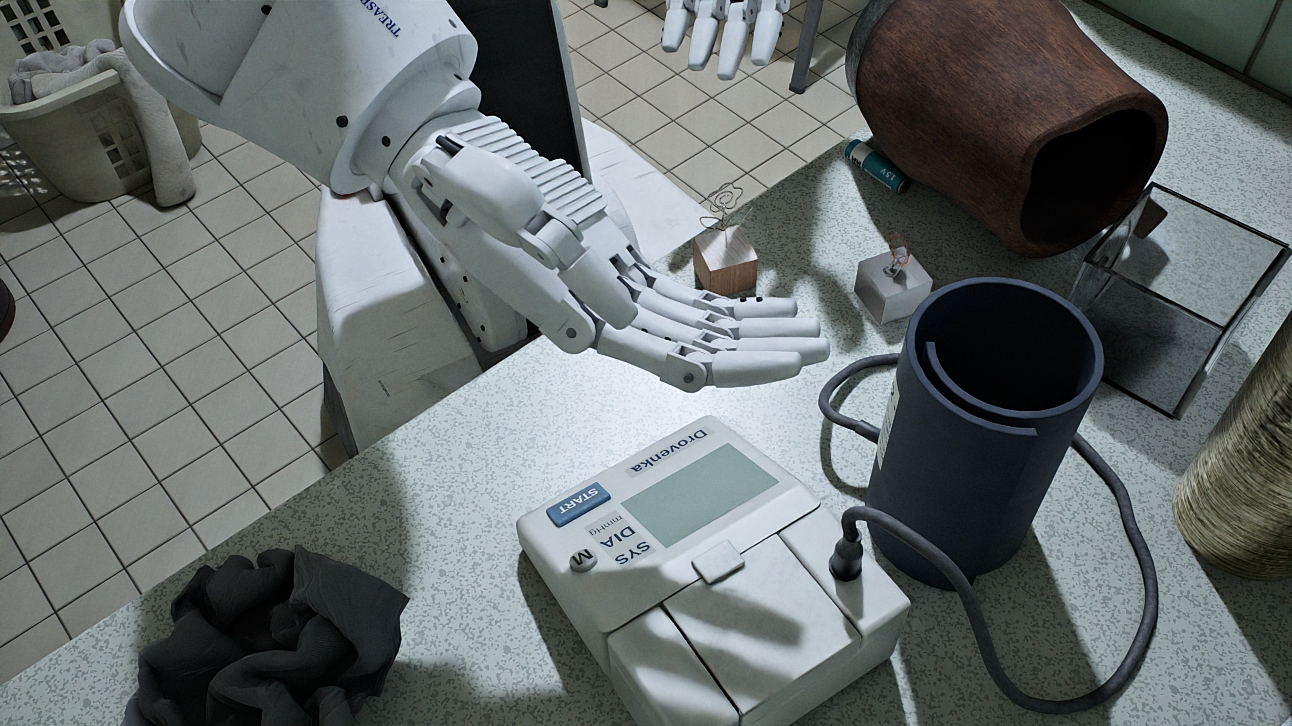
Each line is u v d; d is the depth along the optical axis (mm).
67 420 1755
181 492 1663
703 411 616
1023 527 526
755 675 460
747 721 459
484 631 539
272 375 1796
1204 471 533
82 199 2049
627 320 359
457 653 532
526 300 395
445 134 372
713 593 484
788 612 477
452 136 369
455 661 530
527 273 391
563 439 607
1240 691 510
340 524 578
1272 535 513
